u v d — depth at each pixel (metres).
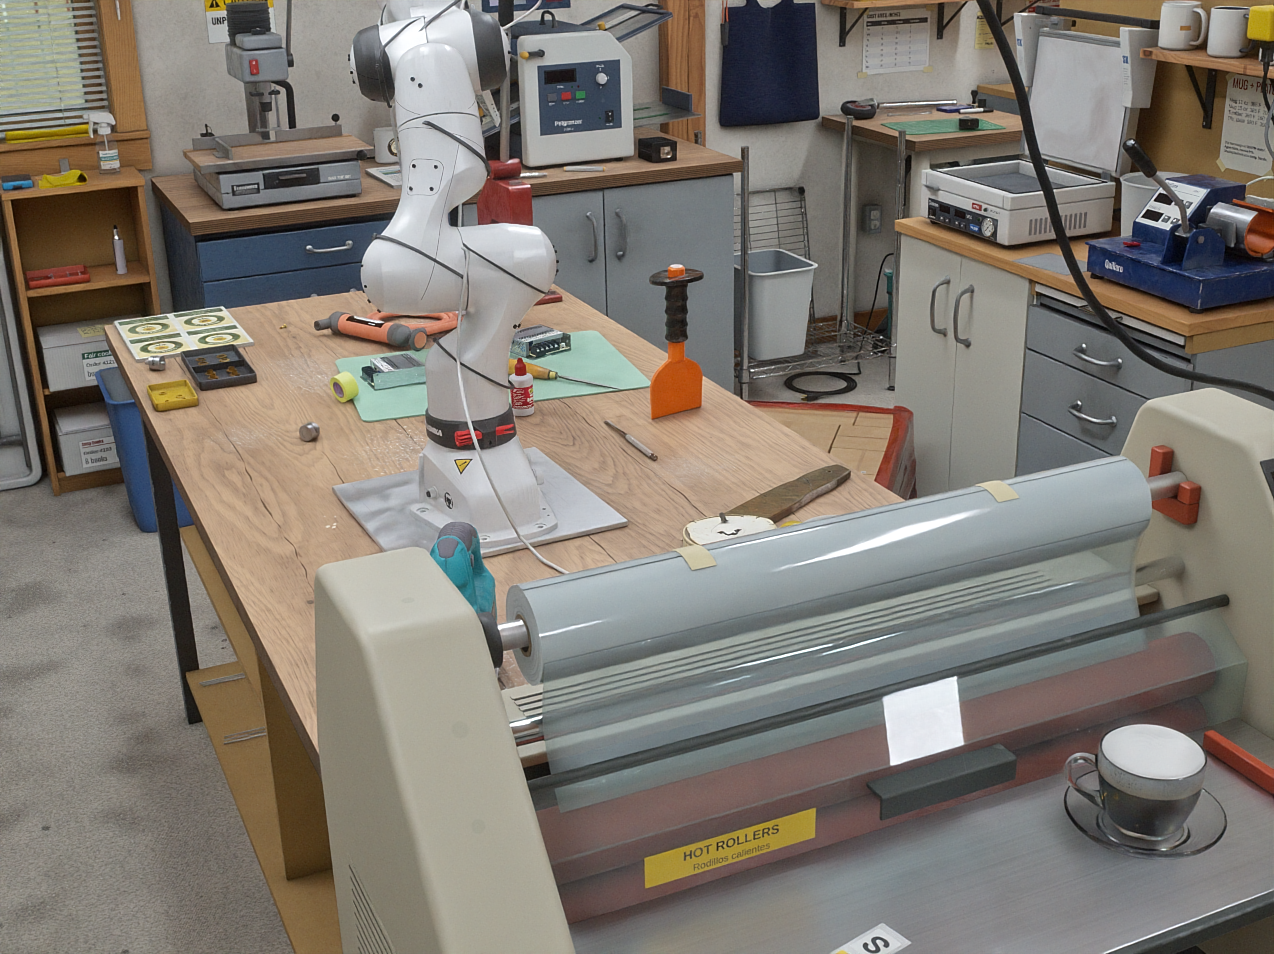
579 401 2.585
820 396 5.213
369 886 1.292
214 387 2.682
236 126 4.659
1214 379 1.467
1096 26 3.657
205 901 2.779
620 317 4.643
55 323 4.602
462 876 1.102
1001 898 1.291
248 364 2.755
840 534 1.380
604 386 2.635
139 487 4.232
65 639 3.725
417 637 1.158
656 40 5.132
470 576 1.599
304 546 2.069
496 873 1.110
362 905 1.333
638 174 4.499
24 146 4.399
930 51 5.588
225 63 4.584
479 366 2.045
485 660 1.168
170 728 3.335
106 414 4.606
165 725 3.347
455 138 2.005
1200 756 1.334
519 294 2.030
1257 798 1.416
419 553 1.277
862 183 5.655
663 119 4.744
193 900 2.782
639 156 4.681
